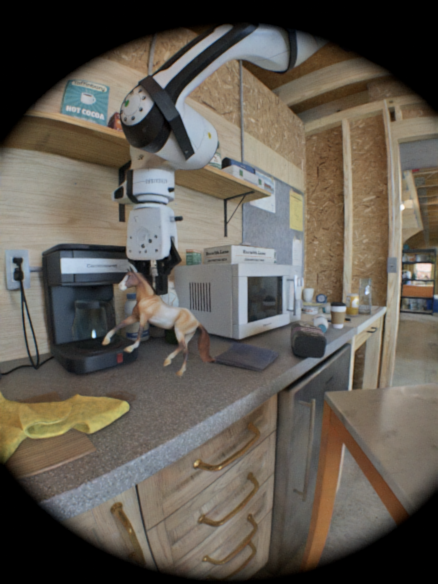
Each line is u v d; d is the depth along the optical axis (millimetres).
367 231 1794
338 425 382
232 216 1313
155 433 345
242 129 1302
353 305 1258
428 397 391
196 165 432
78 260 528
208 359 460
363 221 1805
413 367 2765
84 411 360
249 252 978
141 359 665
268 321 934
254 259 1001
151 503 354
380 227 1729
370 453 280
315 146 1978
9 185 592
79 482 243
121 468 275
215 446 465
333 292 2019
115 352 598
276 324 980
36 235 666
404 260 6523
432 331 4455
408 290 6571
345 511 1030
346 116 1705
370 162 1713
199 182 1011
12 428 294
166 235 451
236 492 539
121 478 274
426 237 8293
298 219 1881
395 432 308
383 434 307
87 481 246
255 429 523
